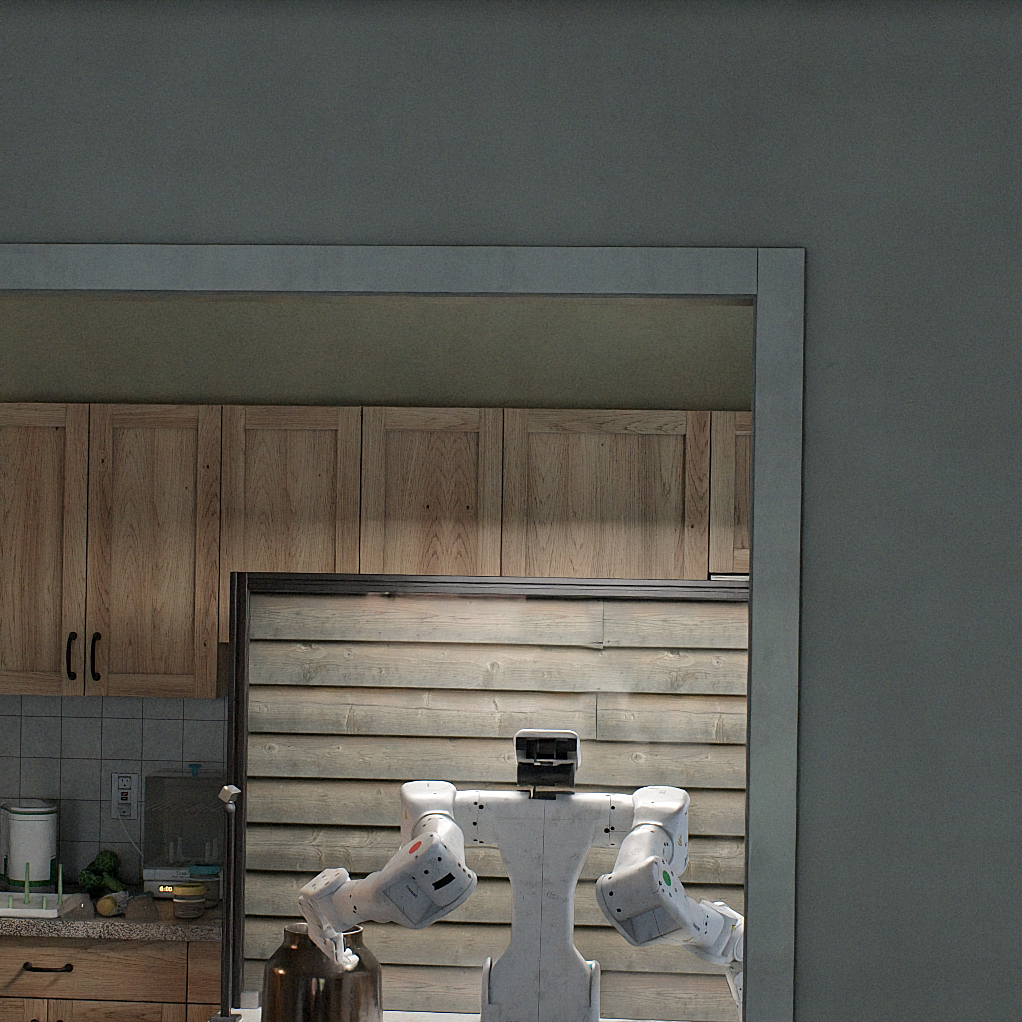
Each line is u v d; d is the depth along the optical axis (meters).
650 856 4.536
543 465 6.242
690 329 6.534
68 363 6.687
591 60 3.304
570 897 4.784
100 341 6.680
